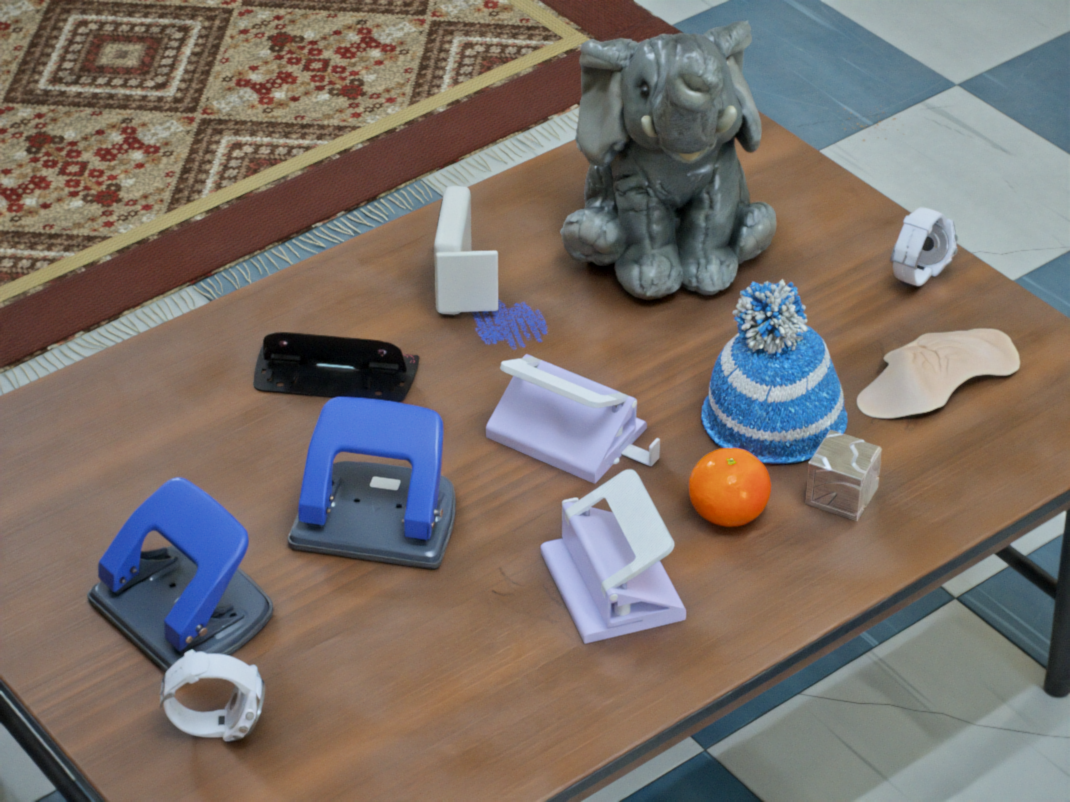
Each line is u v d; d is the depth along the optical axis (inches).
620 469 79.57
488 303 84.72
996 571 94.88
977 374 82.36
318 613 74.83
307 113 117.09
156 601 74.46
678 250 86.04
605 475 79.36
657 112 80.36
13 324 105.39
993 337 84.26
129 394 82.22
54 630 74.29
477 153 114.93
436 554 76.08
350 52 120.90
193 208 111.45
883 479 79.25
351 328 84.78
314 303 85.77
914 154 114.94
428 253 87.86
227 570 72.20
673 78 78.29
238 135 115.76
